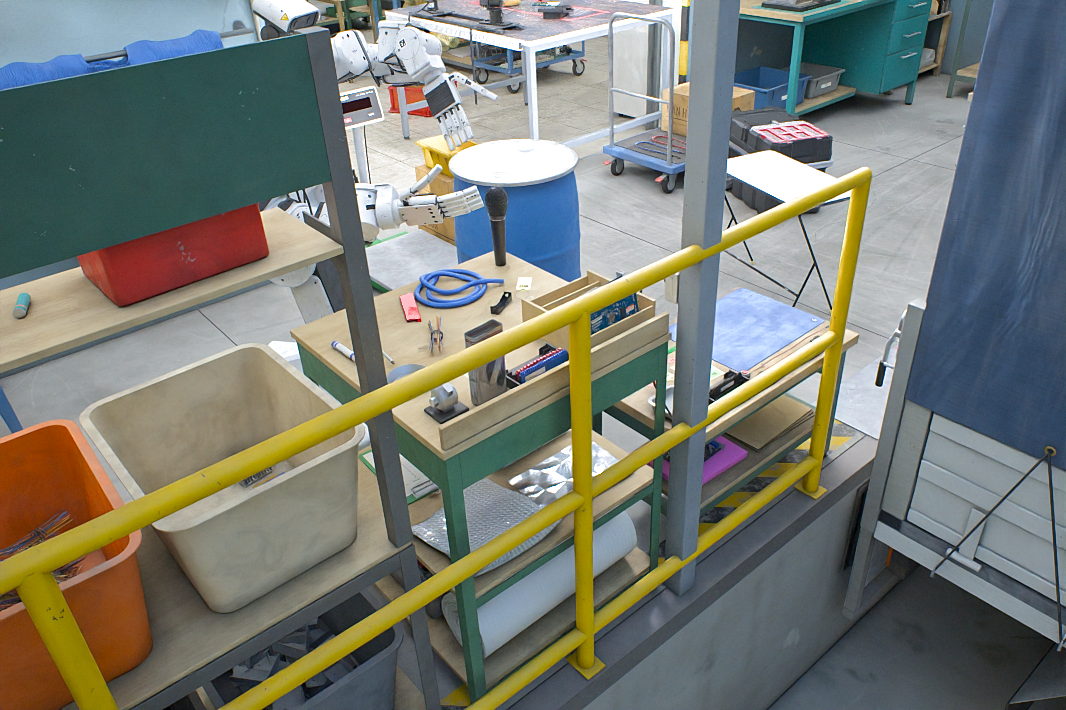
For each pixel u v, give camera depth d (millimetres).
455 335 1875
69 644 1107
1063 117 1720
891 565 2644
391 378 1722
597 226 4313
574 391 1624
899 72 5554
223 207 1105
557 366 1657
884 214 4281
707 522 2469
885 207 4355
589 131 5647
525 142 3169
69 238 998
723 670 2547
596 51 7617
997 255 1931
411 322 1933
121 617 1297
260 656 1905
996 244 1924
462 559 1615
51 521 1583
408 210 1769
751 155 3588
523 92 6202
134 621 1320
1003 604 2285
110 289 1097
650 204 4529
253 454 1194
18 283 3231
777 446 2480
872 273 3744
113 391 3206
